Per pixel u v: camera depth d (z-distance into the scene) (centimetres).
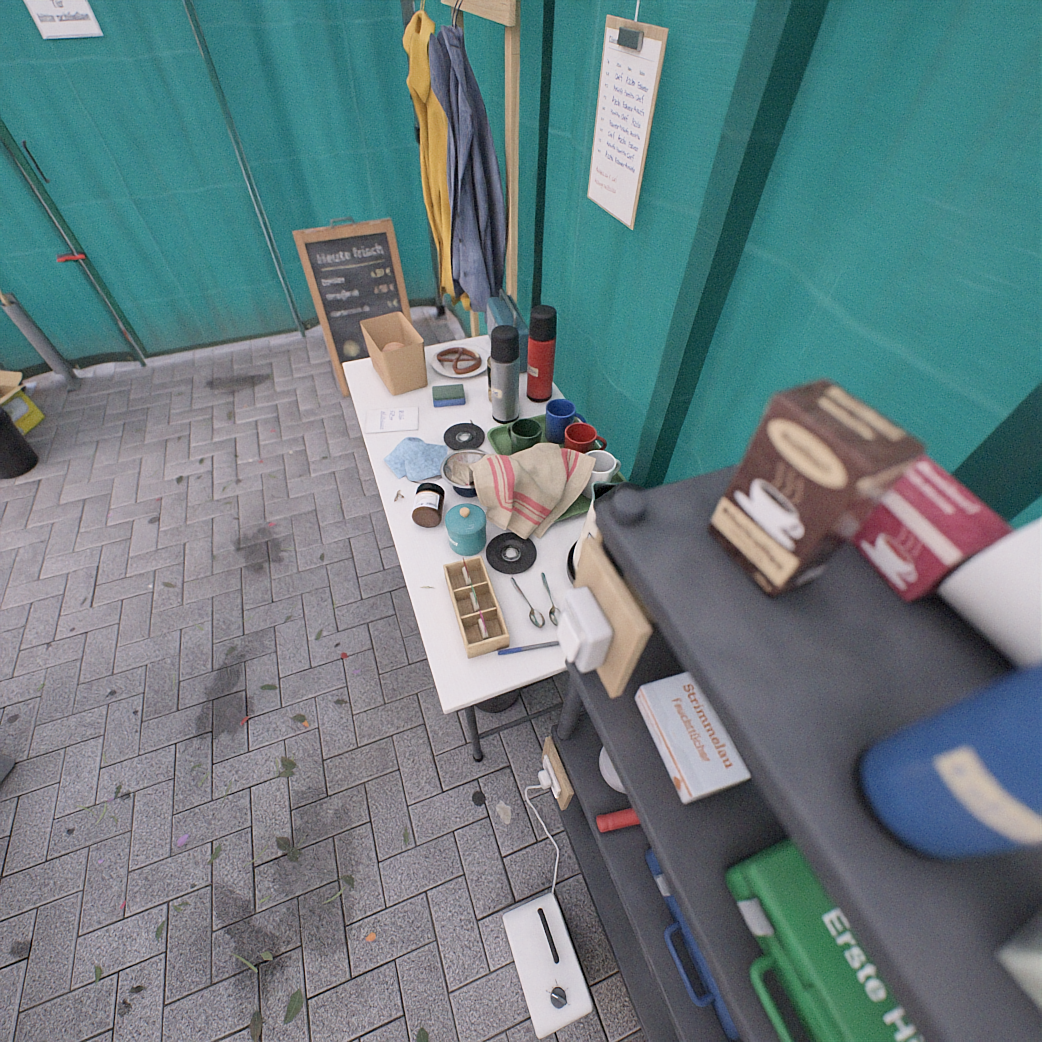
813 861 35.1
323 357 299.9
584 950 126.6
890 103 65.2
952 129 58.4
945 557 41.4
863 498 36.0
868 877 32.7
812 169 78.7
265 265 278.8
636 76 96.5
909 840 32.4
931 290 65.2
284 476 235.5
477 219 160.1
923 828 30.9
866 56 67.8
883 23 65.0
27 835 143.2
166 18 202.4
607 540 53.6
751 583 47.3
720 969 58.4
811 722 39.1
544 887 135.1
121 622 186.8
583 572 59.2
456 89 134.9
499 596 104.7
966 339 63.8
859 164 70.9
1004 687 25.9
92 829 144.0
